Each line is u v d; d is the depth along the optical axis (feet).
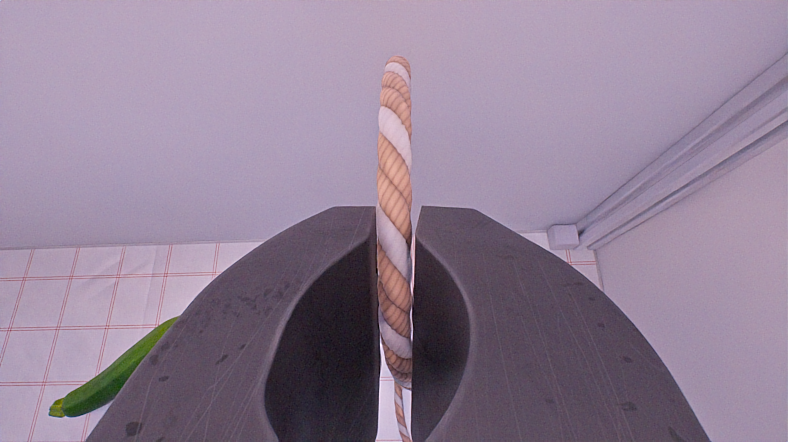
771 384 0.895
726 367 1.022
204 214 1.501
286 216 1.537
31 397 1.649
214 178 1.203
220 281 0.214
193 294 1.755
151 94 0.818
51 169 1.129
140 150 1.035
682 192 1.113
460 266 0.228
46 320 1.755
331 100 0.847
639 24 0.664
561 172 1.203
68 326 1.740
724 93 0.846
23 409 1.635
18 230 1.646
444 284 0.234
